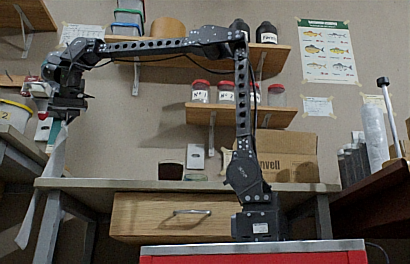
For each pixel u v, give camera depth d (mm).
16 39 1698
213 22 1868
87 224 1370
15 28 1720
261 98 1679
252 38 1848
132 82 1662
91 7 1828
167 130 1575
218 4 1926
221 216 960
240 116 844
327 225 979
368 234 1394
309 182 1071
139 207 948
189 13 1878
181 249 593
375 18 2001
